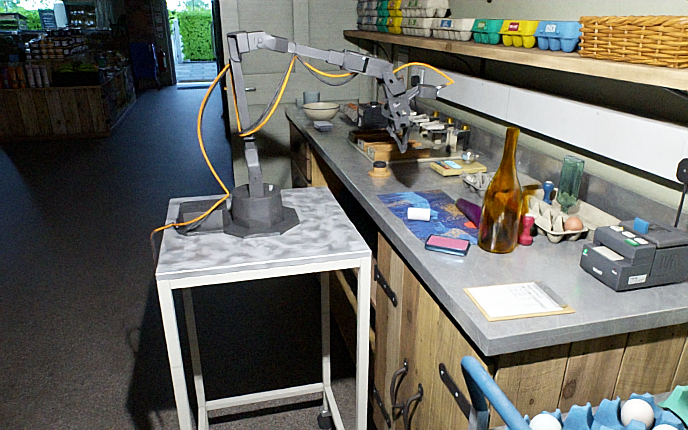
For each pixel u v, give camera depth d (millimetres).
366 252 1119
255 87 3050
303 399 2023
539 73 1636
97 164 5188
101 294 2789
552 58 1167
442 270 1115
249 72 3072
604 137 1291
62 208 4024
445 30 1839
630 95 1290
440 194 1573
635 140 1196
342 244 1150
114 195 4302
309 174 2638
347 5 3081
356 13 3113
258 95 3120
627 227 1069
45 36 6162
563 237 1273
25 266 3104
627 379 1038
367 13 2746
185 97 9248
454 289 1039
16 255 3246
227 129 6005
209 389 2080
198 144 5946
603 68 1019
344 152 2054
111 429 1884
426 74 2311
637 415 778
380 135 2154
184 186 4513
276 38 1077
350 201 2510
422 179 1718
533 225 1317
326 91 3226
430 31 2009
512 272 1104
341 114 2813
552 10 1547
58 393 2064
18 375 2169
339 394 2048
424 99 2539
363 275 1140
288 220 1260
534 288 1030
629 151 1217
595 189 1414
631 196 1293
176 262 1072
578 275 1090
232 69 1113
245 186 1278
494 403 644
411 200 1524
